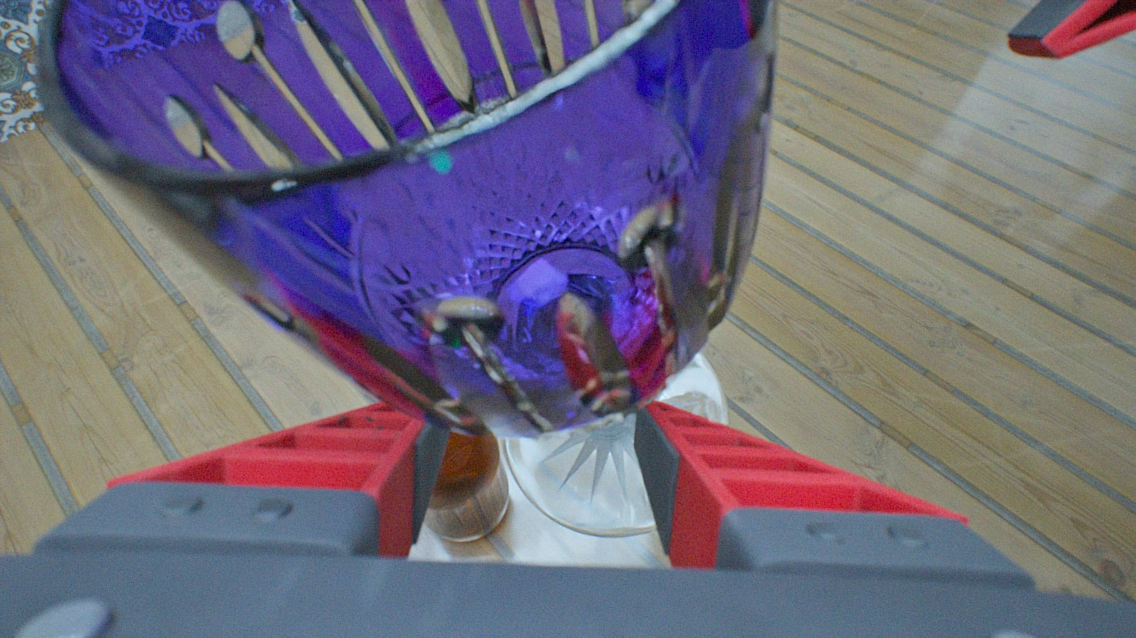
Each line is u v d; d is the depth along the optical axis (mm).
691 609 57
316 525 73
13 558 59
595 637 52
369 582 57
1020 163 575
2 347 476
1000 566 75
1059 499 398
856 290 495
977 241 522
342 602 54
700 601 58
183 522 72
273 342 474
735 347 466
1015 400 438
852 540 78
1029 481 404
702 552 92
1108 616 62
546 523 393
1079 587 368
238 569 58
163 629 50
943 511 88
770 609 57
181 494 78
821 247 521
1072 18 95
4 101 596
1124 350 460
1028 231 528
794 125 612
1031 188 557
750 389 445
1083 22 95
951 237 525
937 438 422
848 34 701
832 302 488
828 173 572
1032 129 602
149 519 72
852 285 498
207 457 91
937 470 409
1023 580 74
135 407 445
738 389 445
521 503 400
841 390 444
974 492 401
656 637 53
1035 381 446
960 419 430
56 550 69
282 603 54
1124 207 541
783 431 426
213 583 56
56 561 58
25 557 59
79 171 588
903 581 64
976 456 414
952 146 590
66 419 440
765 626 55
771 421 431
